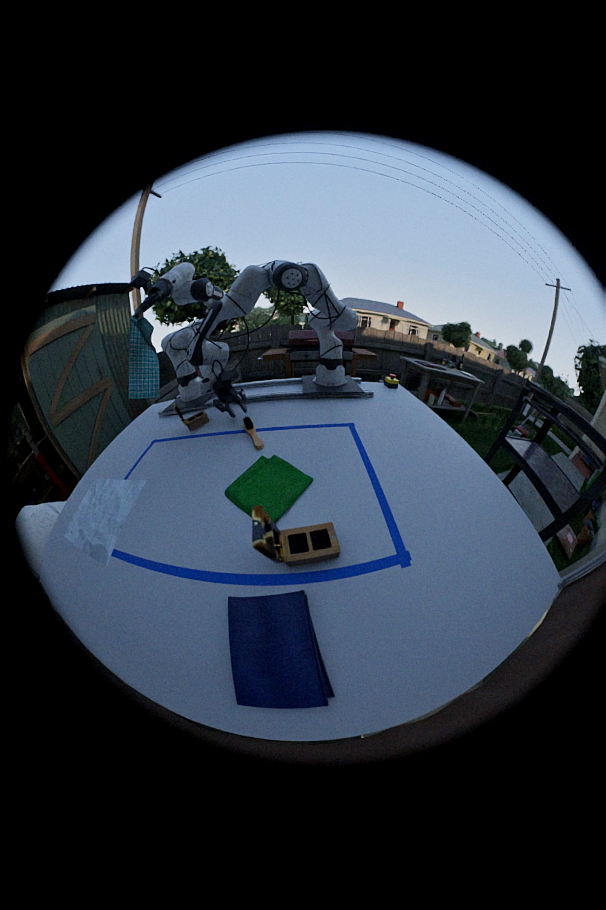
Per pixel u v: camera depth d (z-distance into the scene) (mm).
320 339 711
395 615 188
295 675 104
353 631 173
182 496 343
